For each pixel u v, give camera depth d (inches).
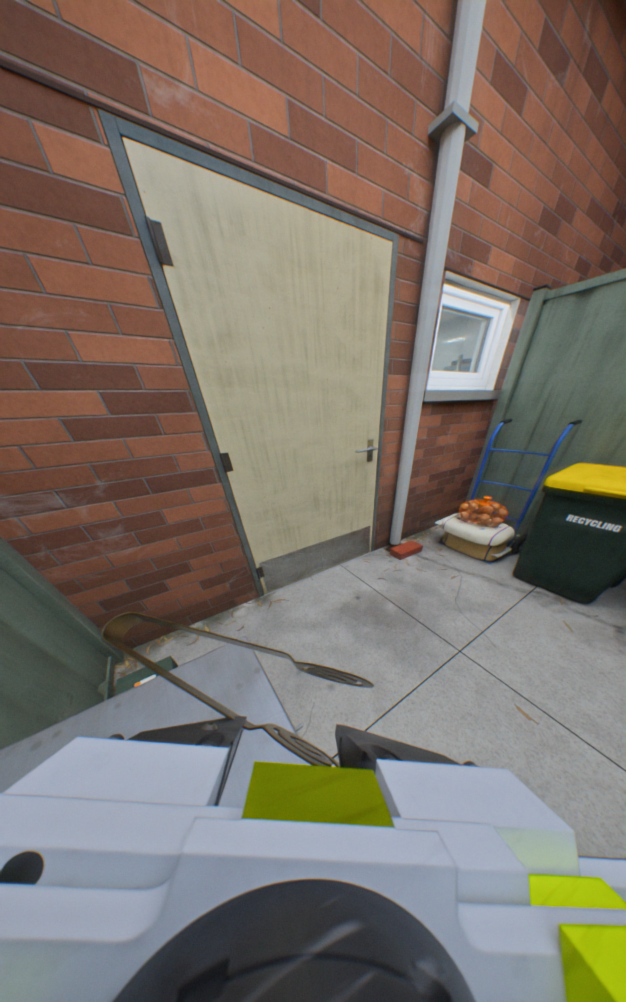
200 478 39.90
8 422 26.74
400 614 53.60
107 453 32.32
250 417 39.46
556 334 55.10
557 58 38.56
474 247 46.33
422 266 42.78
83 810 2.01
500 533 63.67
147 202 24.76
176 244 27.03
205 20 21.93
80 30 19.41
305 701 38.38
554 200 50.91
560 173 48.63
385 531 75.58
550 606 54.25
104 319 26.90
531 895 2.05
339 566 70.37
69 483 31.73
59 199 22.26
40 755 6.77
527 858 2.27
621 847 25.00
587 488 42.50
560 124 43.89
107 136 21.99
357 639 48.23
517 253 52.30
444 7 29.41
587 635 47.35
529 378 61.50
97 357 27.93
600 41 40.79
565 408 58.48
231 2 22.18
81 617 39.04
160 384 31.88
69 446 30.13
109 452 32.38
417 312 46.42
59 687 30.06
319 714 36.69
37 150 20.72
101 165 22.56
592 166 51.95
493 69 34.85
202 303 30.32
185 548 44.15
